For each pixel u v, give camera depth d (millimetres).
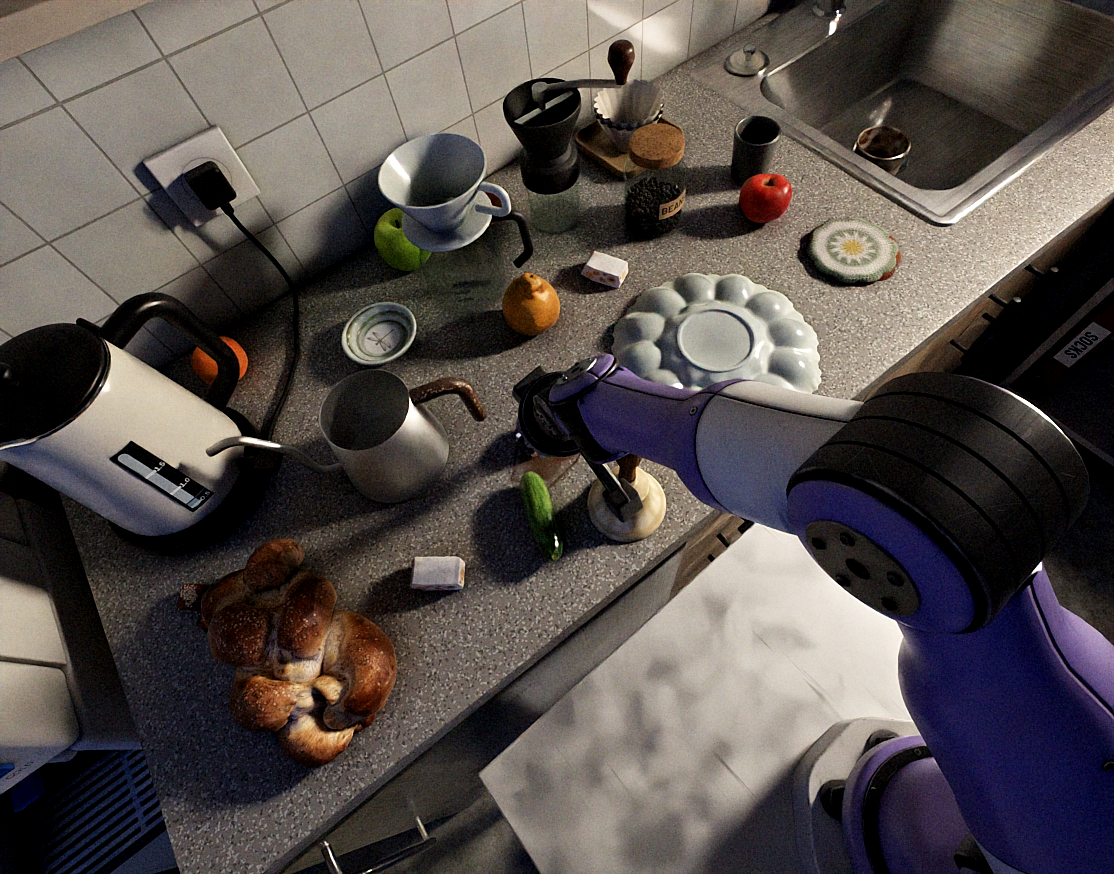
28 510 729
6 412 488
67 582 707
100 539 675
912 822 341
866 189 807
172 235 679
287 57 627
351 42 654
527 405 476
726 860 455
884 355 685
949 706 201
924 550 154
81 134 569
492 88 797
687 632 534
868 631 519
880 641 515
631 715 507
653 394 293
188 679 593
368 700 522
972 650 184
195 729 571
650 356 686
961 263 735
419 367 742
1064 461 160
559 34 802
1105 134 808
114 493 560
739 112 905
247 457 659
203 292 748
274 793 538
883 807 368
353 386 634
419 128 773
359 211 804
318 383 746
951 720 201
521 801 486
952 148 1061
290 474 690
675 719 503
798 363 663
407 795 692
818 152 845
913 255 747
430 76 734
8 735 523
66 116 555
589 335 739
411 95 736
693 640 530
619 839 468
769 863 452
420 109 756
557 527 605
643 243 801
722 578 553
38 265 622
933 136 1079
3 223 581
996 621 176
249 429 700
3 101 525
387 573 624
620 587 602
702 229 802
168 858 964
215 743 563
